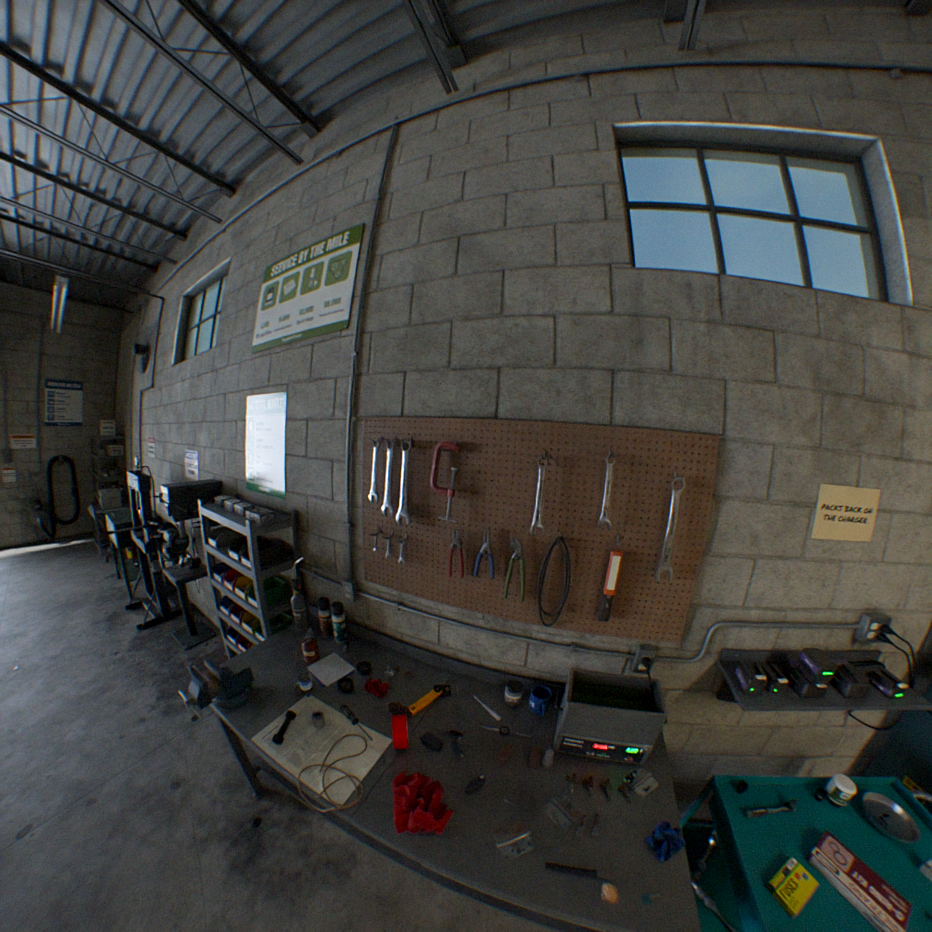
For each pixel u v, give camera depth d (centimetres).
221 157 138.6
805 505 71.8
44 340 227.3
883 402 56.8
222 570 155.1
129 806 60.2
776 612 76.0
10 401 197.7
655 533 90.4
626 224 85.5
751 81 54.0
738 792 51.9
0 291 160.6
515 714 96.6
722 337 78.9
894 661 54.0
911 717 43.9
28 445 225.8
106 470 317.1
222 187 166.3
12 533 205.0
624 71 72.1
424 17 59.9
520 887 36.7
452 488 109.7
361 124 123.3
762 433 76.8
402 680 112.1
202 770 92.5
